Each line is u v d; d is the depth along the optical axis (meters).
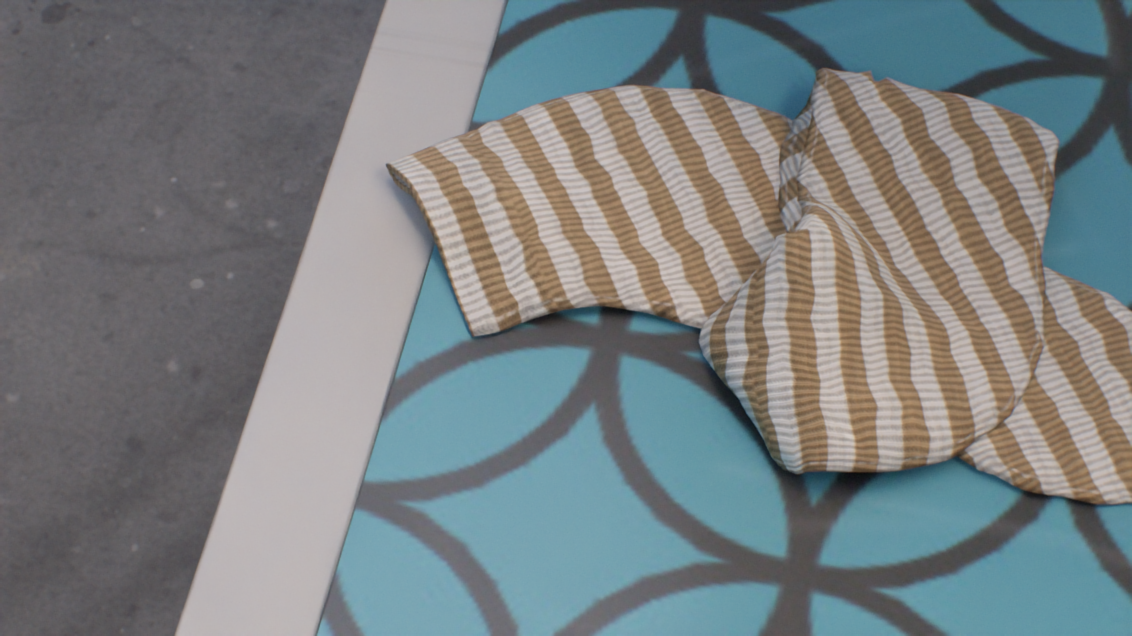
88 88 1.934
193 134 1.912
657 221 0.715
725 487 0.675
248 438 0.687
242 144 1.907
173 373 1.805
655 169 0.724
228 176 1.892
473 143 0.727
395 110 0.743
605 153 0.727
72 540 1.737
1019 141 0.716
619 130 0.731
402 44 0.755
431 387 0.691
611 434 0.683
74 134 1.912
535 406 0.688
